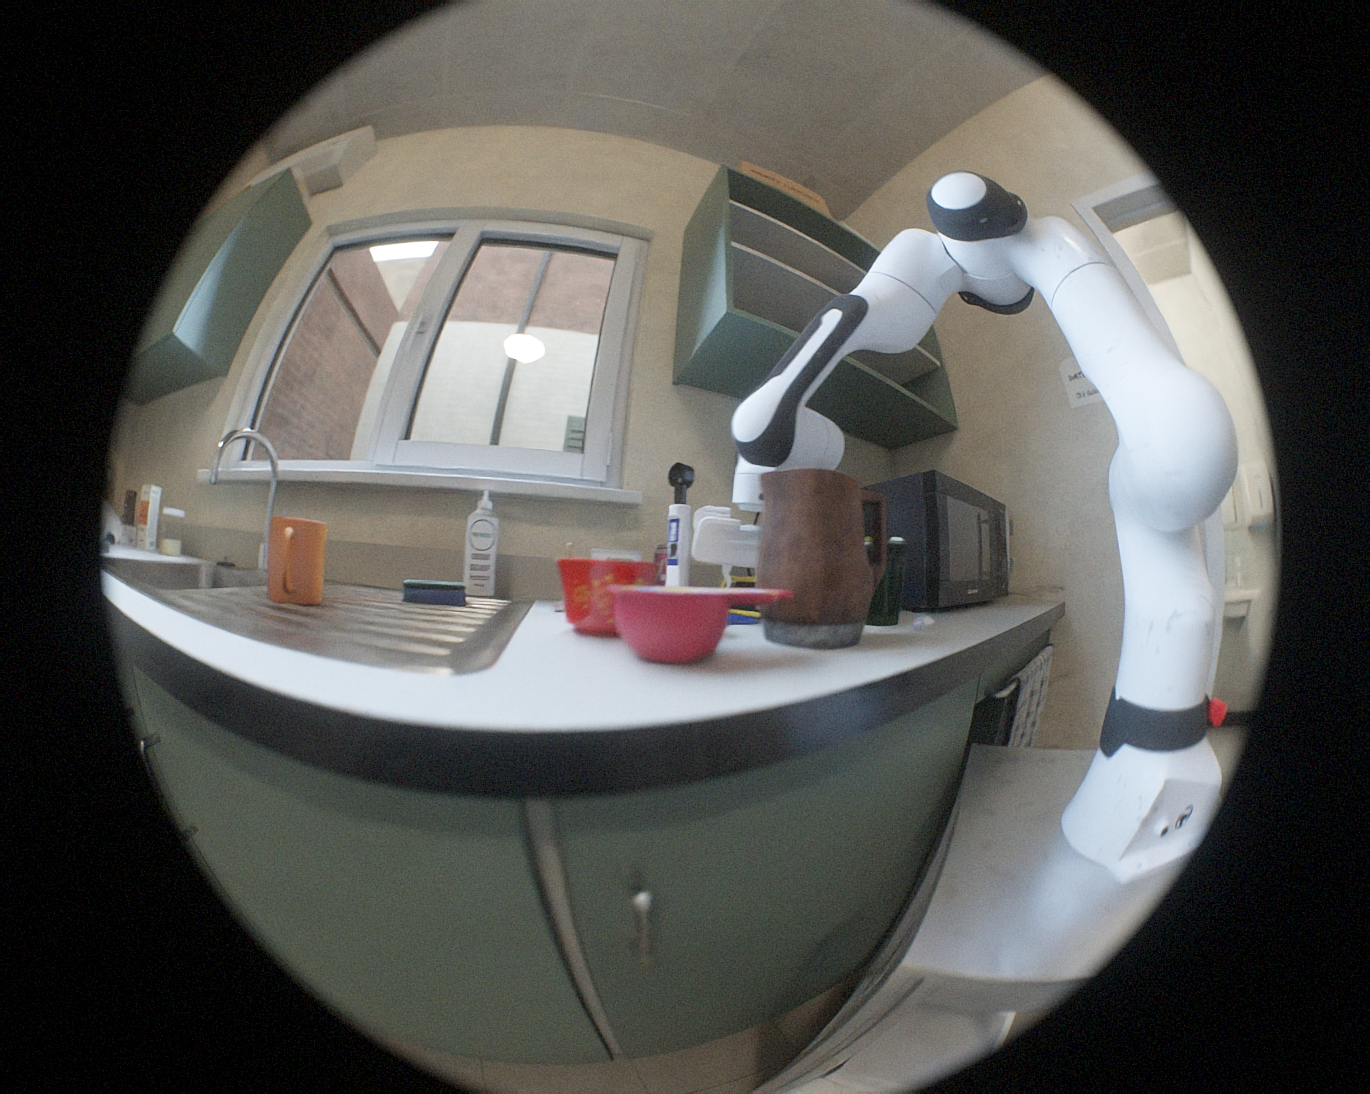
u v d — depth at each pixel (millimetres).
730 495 881
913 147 652
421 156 496
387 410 590
